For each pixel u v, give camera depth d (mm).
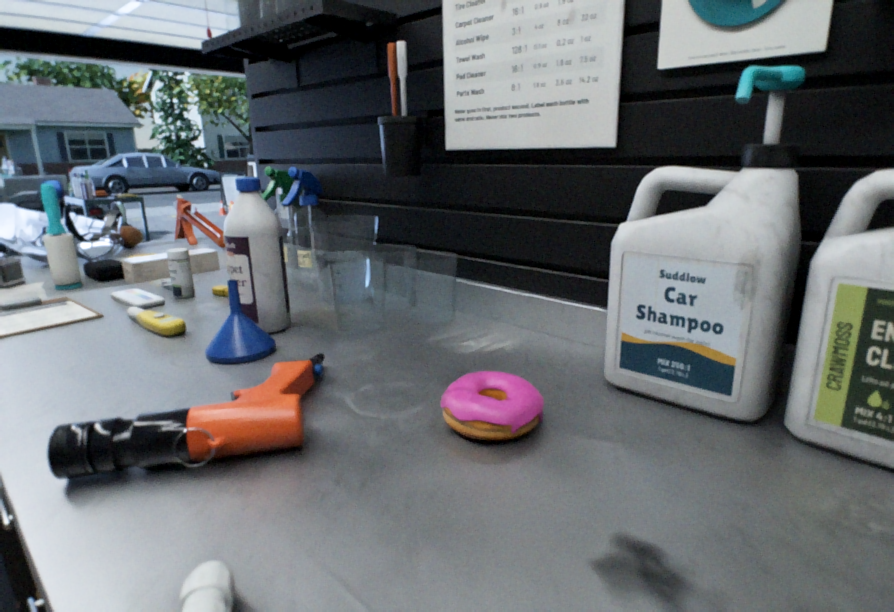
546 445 494
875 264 422
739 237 489
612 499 415
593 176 714
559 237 770
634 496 419
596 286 746
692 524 386
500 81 773
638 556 355
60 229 1164
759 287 485
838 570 341
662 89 630
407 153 874
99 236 1519
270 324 804
